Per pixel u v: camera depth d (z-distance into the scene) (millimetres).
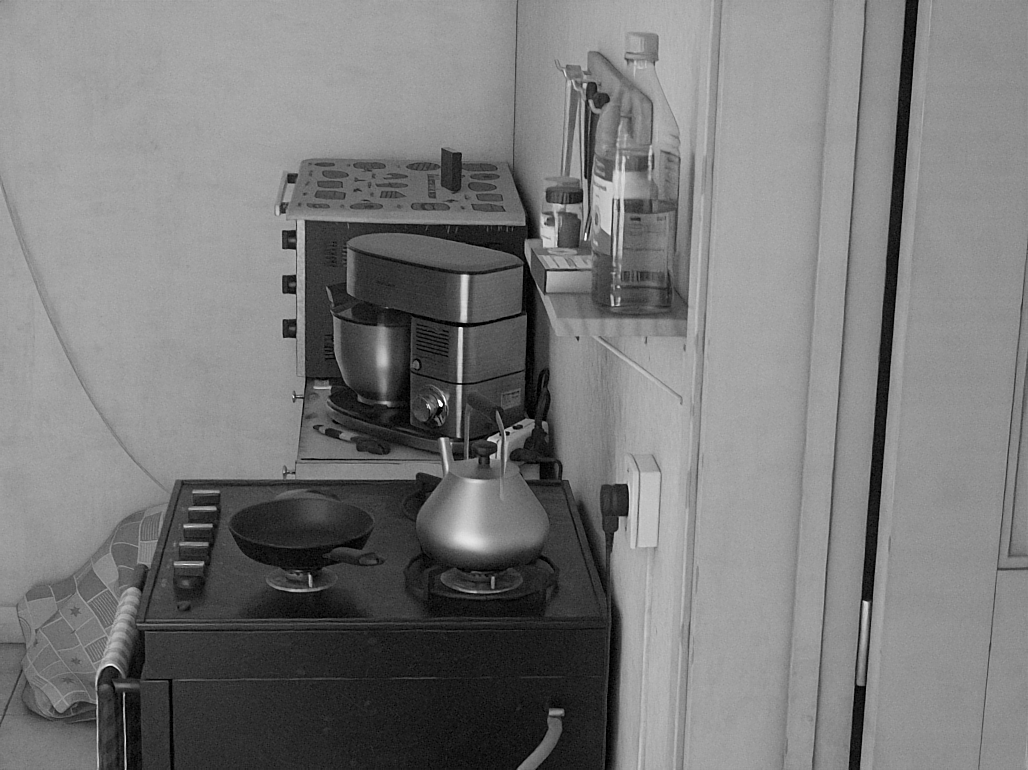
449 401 3395
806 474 1949
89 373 4492
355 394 3648
